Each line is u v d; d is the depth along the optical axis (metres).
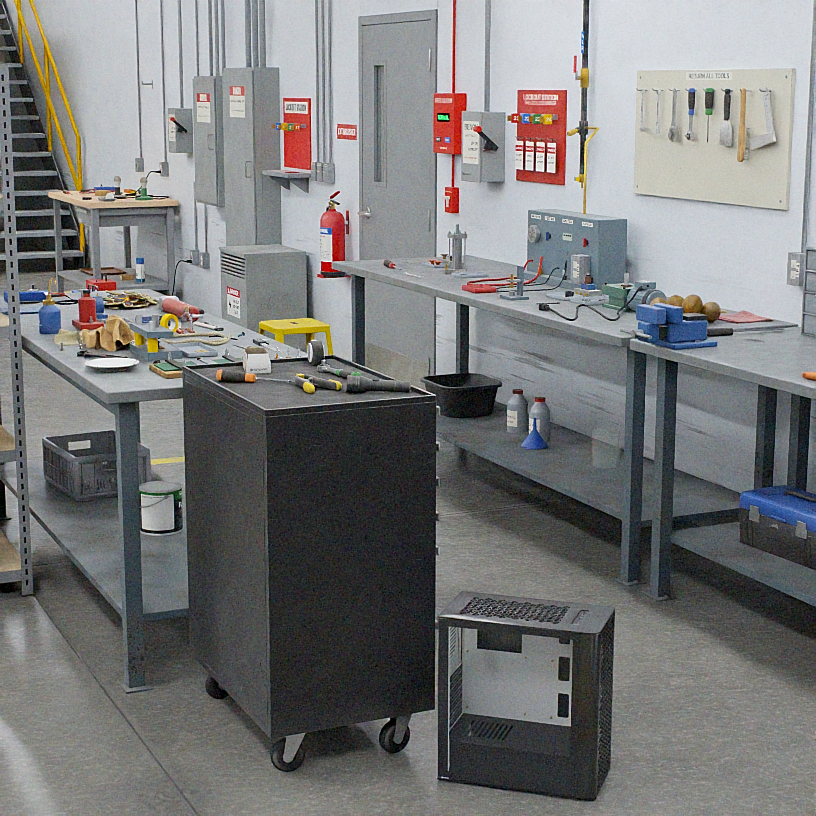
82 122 15.097
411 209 8.606
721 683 4.727
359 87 9.097
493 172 7.614
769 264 5.866
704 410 6.315
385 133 8.823
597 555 6.013
